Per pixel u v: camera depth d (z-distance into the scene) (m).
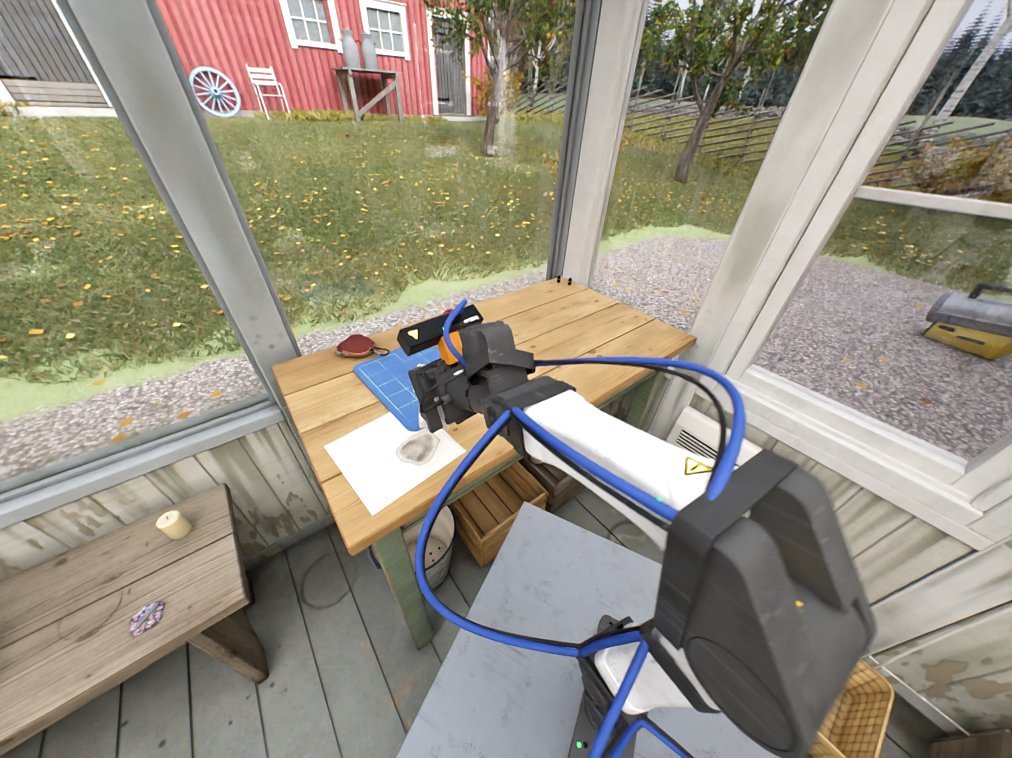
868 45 0.629
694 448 1.142
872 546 0.913
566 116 1.151
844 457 0.882
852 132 0.677
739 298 0.941
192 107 0.618
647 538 1.326
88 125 5.484
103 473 0.796
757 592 0.162
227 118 7.078
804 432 0.932
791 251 0.833
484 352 0.380
